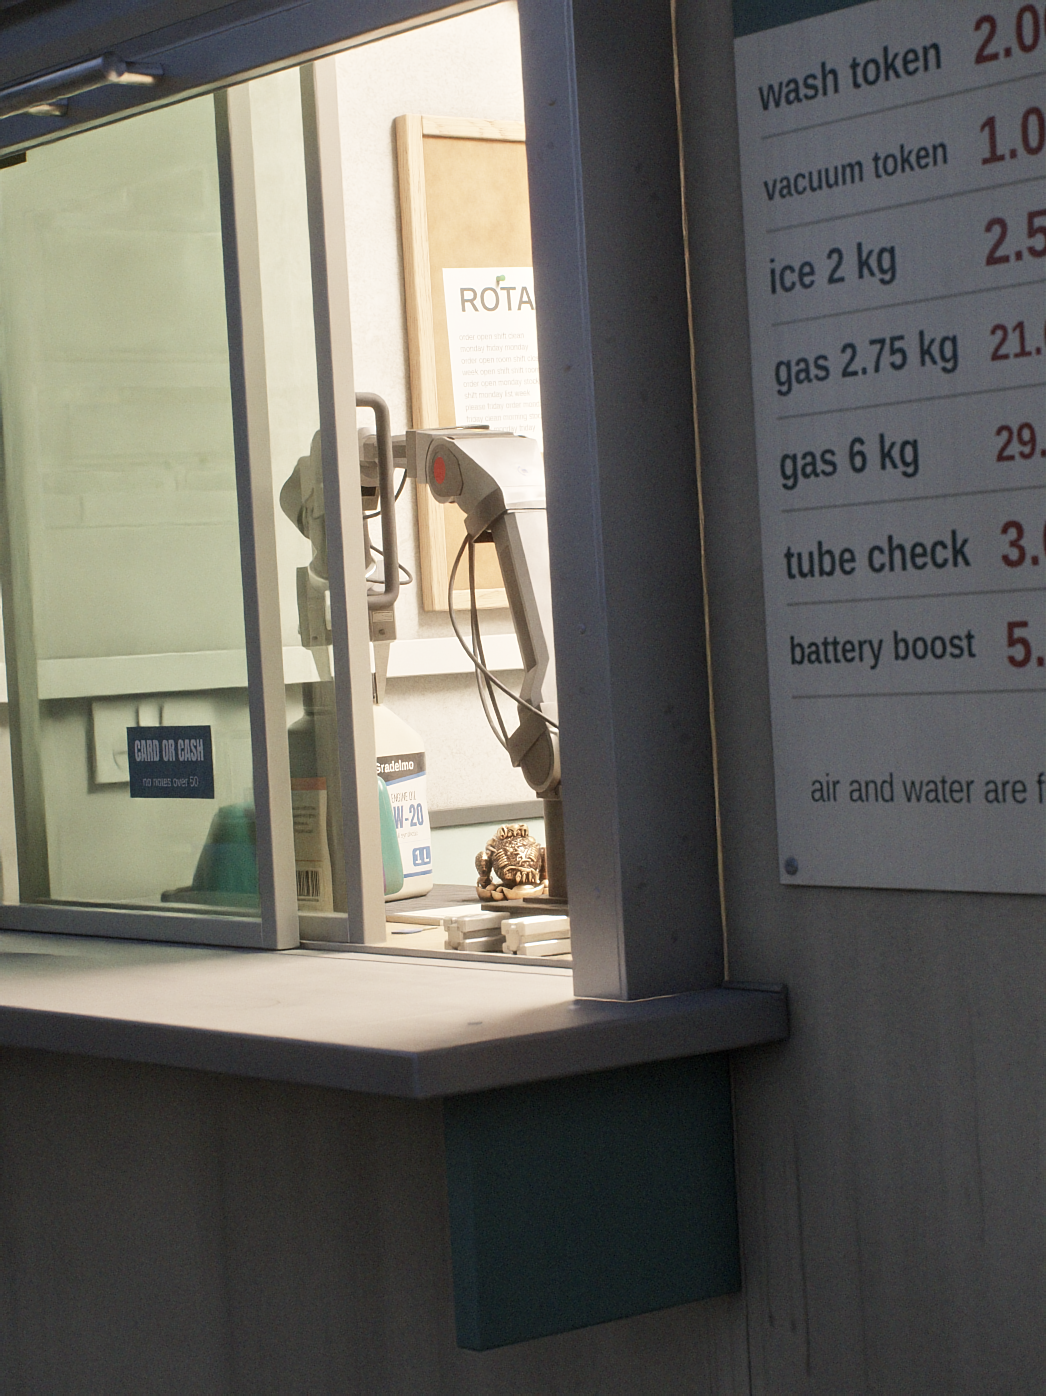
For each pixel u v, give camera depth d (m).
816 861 2.000
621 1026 1.943
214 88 2.366
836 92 1.947
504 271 3.585
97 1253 2.736
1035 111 1.822
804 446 1.987
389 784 3.134
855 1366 2.004
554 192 2.036
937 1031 1.930
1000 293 1.851
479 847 3.562
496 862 3.075
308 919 2.526
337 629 2.471
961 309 1.876
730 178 2.032
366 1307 2.423
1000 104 1.842
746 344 2.029
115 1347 2.721
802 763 2.005
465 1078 1.868
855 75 1.933
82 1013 2.146
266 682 2.499
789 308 1.990
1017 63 1.830
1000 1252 1.900
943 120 1.878
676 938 2.052
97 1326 2.743
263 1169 2.524
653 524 2.047
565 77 2.021
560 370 2.041
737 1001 2.006
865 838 1.964
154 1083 2.646
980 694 1.881
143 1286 2.679
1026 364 1.838
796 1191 2.037
